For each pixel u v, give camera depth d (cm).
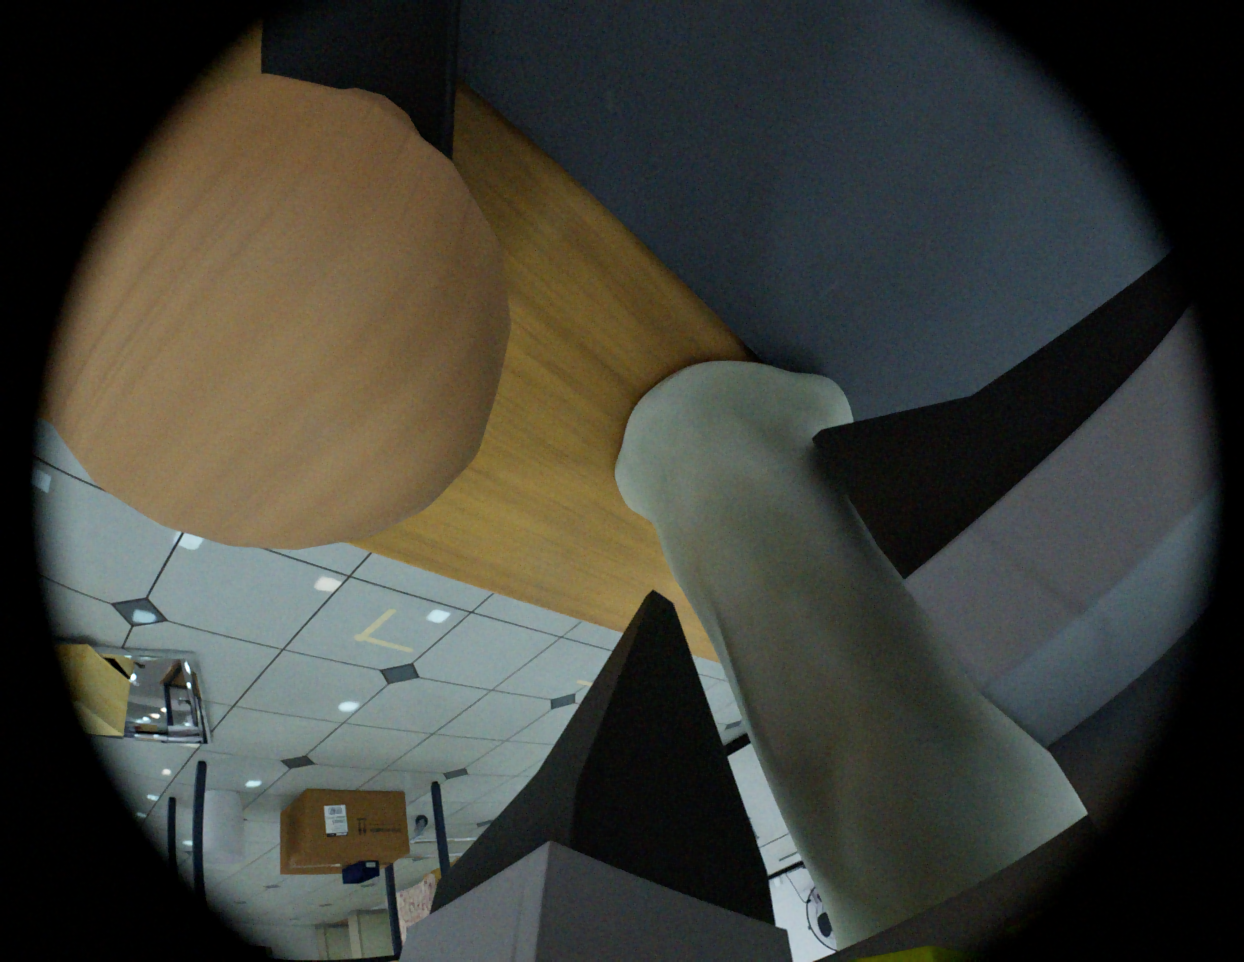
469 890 6.6
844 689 7.1
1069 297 13.7
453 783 259.2
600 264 9.4
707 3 6.7
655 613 10.6
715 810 7.4
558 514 13.7
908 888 5.5
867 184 9.5
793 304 11.0
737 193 8.9
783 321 11.2
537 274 9.2
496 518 13.1
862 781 6.3
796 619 8.0
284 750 186.2
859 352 12.6
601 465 12.9
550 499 13.2
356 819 221.8
